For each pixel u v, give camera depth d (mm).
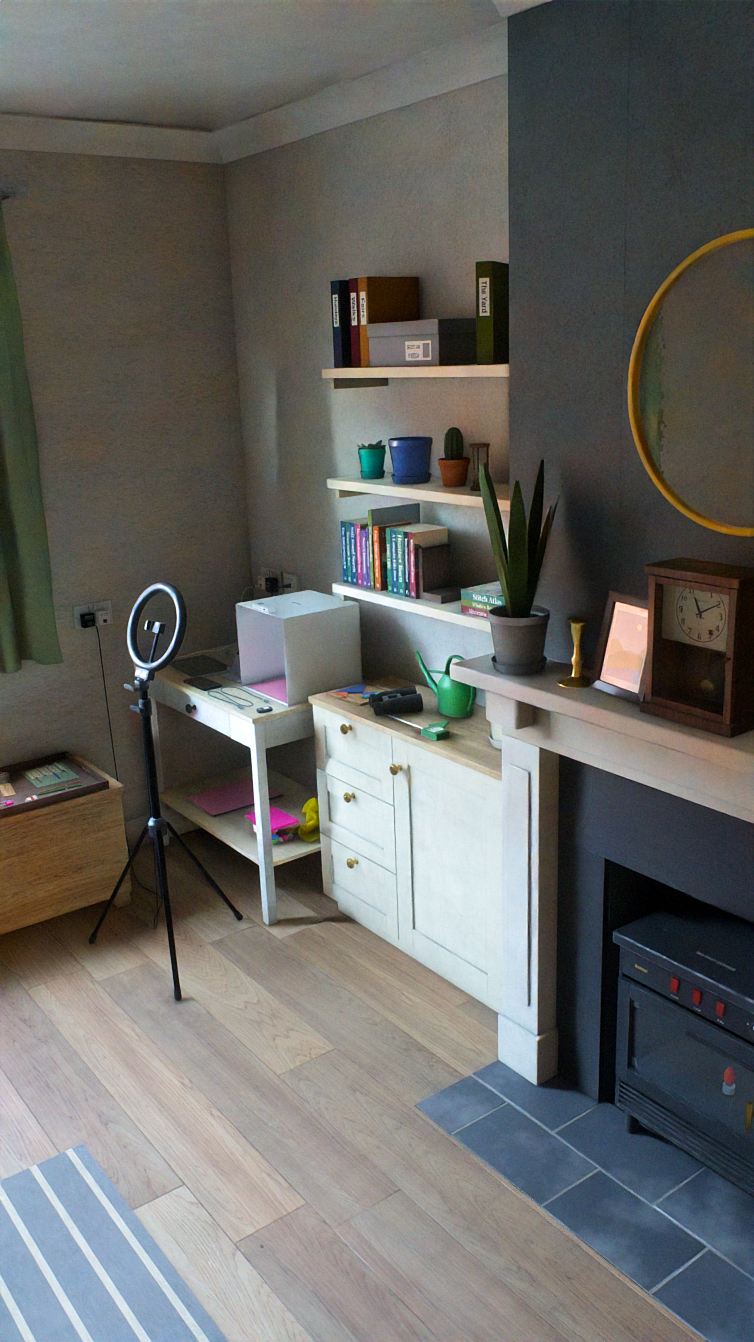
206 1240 2369
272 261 3828
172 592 3224
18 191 3444
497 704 2558
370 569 3368
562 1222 2374
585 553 2445
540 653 2483
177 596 3210
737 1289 2184
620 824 2494
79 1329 2154
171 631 4218
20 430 3578
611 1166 2530
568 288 2333
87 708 4075
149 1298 2221
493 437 3112
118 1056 3015
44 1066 2982
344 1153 2614
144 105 3391
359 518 3478
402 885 3314
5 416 3519
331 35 2724
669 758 2246
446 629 3454
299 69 3040
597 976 2657
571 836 2634
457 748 3010
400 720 3226
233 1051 3017
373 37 2757
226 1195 2496
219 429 4164
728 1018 2290
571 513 2455
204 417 4116
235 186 3922
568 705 2298
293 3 2462
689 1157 2547
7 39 2637
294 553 4091
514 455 2564
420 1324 2141
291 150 3611
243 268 3987
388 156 3232
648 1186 2465
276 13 2529
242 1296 2222
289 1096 2824
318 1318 2164
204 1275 2278
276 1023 3137
